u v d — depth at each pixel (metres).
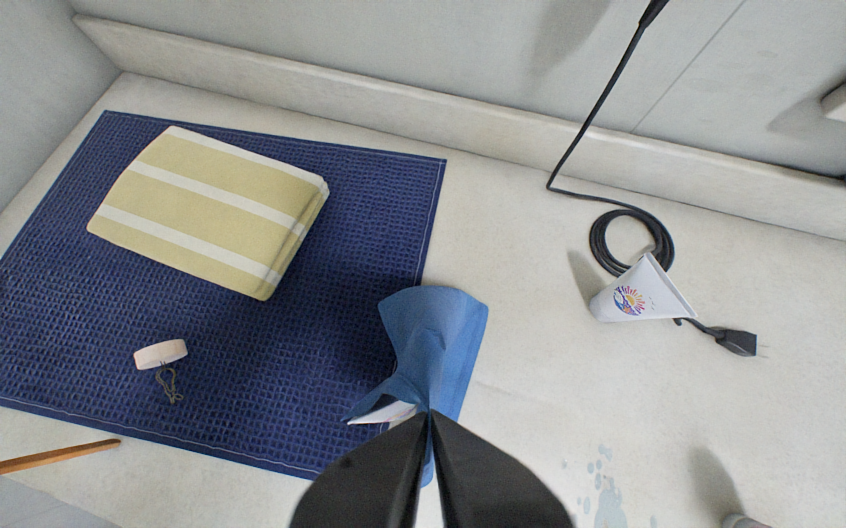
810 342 0.331
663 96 0.295
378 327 0.339
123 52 0.439
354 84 0.370
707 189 0.357
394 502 0.061
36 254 0.373
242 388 0.319
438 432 0.103
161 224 0.329
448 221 0.386
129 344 0.335
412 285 0.354
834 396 0.313
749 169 0.320
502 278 0.360
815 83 0.251
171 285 0.358
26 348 0.336
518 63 0.307
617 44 0.267
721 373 0.322
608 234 0.377
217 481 0.294
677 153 0.328
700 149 0.329
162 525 0.283
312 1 0.311
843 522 0.278
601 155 0.357
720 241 0.372
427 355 0.148
